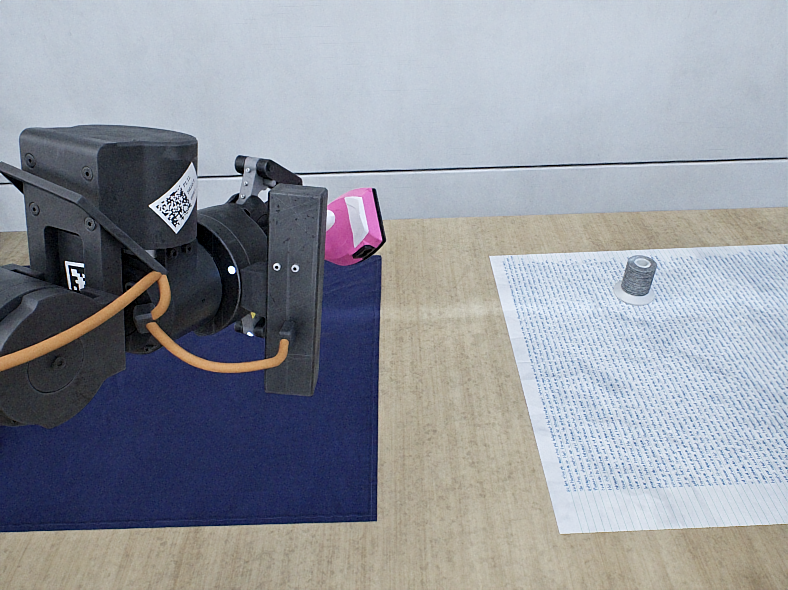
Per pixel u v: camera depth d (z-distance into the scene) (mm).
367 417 673
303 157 1368
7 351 220
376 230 495
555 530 565
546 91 1279
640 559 542
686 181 1425
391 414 677
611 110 1309
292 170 1389
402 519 578
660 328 772
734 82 1273
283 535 569
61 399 249
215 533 572
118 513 590
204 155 1361
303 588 530
